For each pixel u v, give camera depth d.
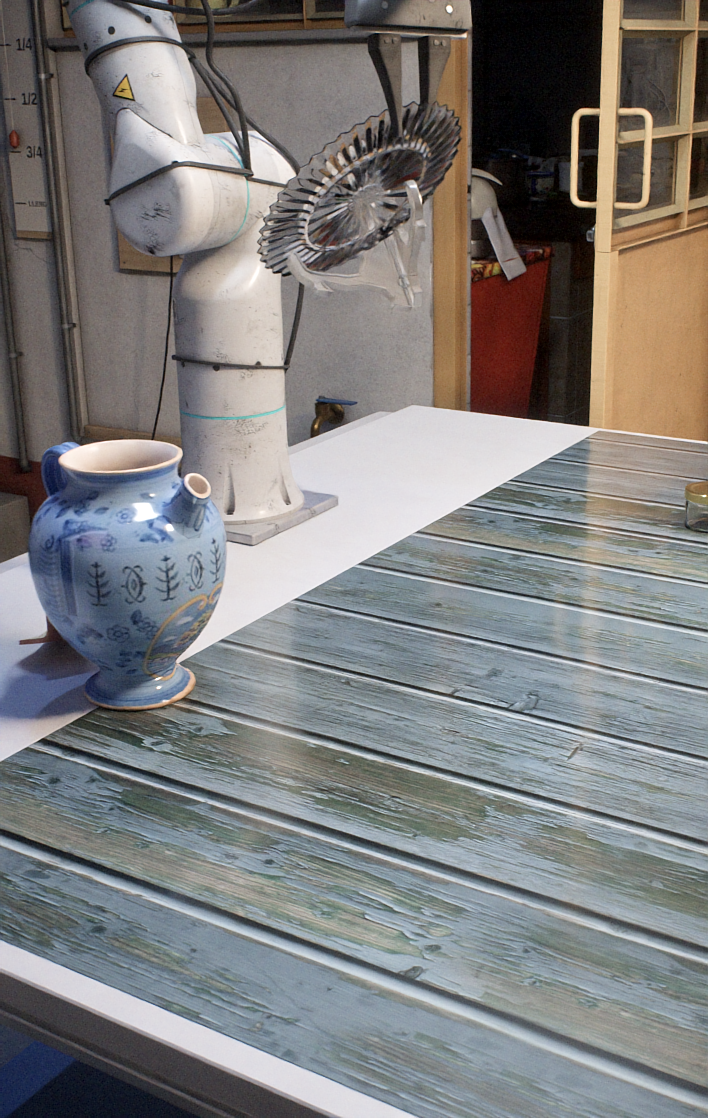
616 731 1.124
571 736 1.117
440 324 2.919
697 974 0.826
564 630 1.323
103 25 1.434
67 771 1.079
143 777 1.068
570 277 4.155
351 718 1.156
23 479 3.672
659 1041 0.771
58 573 1.111
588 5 7.689
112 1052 0.838
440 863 0.946
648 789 1.035
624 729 1.127
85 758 1.099
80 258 3.369
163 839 0.982
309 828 0.992
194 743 1.119
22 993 0.840
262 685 1.220
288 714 1.165
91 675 1.249
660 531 1.591
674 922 0.876
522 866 0.940
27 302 3.475
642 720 1.142
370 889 0.918
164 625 1.130
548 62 7.894
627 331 2.197
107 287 3.351
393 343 2.982
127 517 1.105
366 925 0.880
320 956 0.850
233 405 1.578
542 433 2.015
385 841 0.973
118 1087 1.538
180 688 1.200
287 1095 0.739
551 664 1.250
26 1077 1.557
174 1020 0.797
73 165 3.294
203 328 1.552
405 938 0.866
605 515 1.650
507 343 3.369
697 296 2.427
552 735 1.120
